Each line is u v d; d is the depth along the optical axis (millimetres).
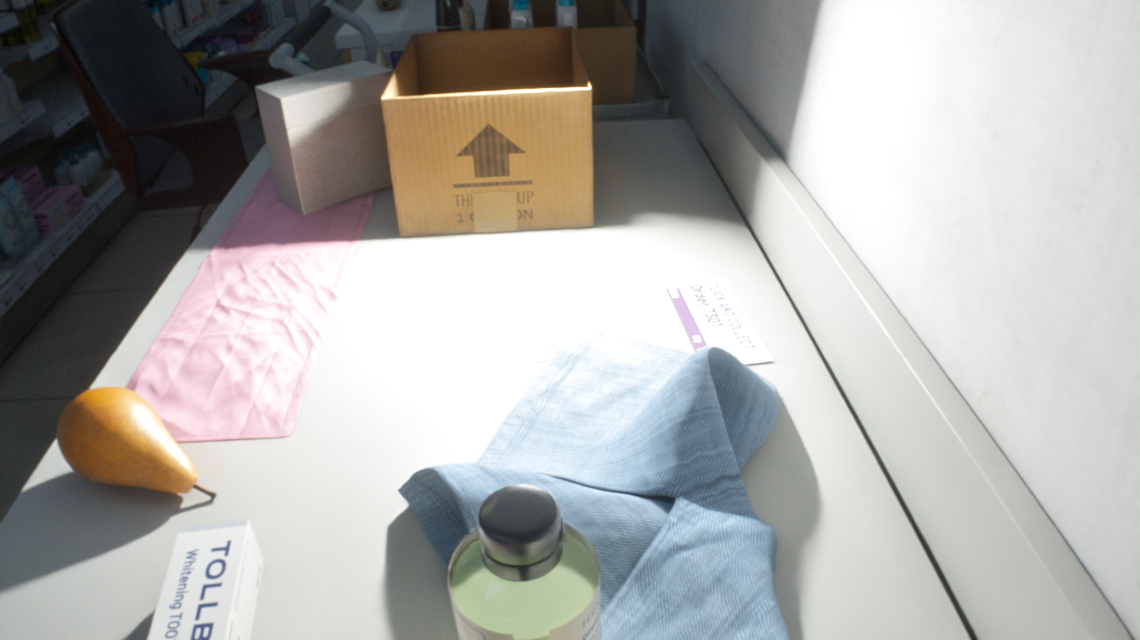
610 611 473
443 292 812
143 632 471
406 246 900
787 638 434
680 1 1361
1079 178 381
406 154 866
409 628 475
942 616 469
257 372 701
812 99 757
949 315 522
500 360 710
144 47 2199
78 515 555
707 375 564
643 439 557
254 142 2221
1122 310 355
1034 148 417
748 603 450
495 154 873
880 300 606
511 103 844
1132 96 338
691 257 861
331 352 726
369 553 526
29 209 2460
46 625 473
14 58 2523
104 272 2752
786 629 441
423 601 492
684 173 1058
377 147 1007
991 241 466
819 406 643
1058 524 410
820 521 539
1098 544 377
